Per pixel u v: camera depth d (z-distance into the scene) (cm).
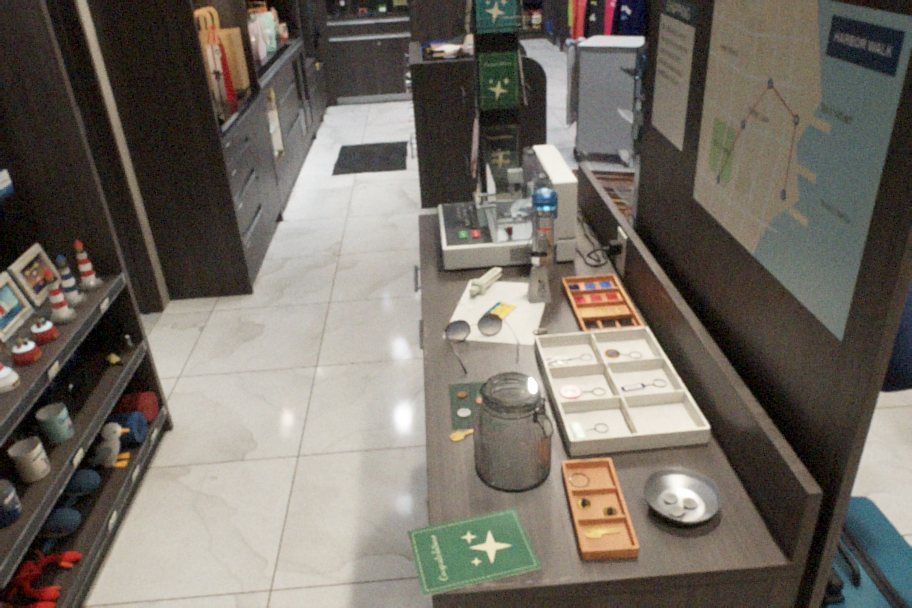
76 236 245.9
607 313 169.6
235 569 223.5
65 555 212.4
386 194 521.3
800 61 99.6
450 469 125.6
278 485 256.0
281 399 302.4
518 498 118.5
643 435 126.0
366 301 376.3
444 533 112.3
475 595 103.1
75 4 305.8
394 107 761.0
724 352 134.1
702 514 112.9
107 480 245.1
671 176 155.9
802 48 98.8
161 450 276.8
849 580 129.6
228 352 338.3
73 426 223.0
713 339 139.1
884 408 276.2
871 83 84.3
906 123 78.8
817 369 101.4
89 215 242.7
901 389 94.0
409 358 325.4
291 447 274.3
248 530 237.7
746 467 117.3
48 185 237.0
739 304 125.9
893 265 82.9
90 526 226.4
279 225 478.4
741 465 119.2
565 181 185.0
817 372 101.4
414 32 517.8
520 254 193.8
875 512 144.0
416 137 467.2
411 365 320.2
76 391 239.9
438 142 469.6
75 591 205.4
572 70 547.2
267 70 478.4
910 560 133.2
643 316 168.8
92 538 221.8
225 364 329.1
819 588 107.3
